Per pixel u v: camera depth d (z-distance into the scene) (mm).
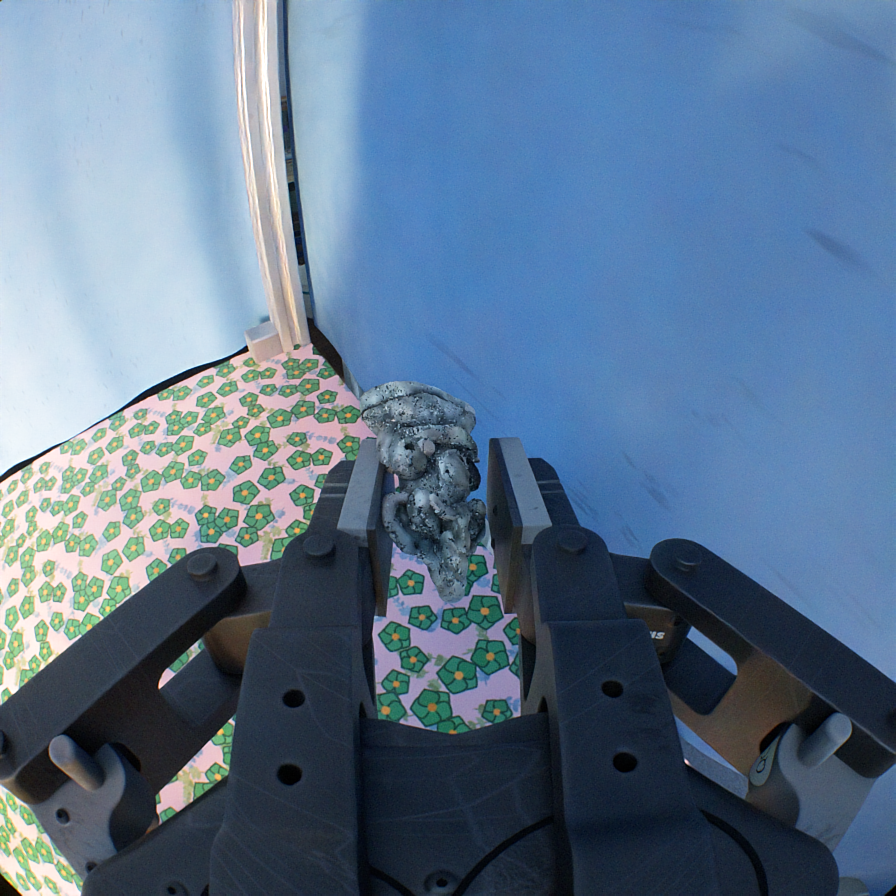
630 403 166
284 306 400
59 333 287
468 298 223
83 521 285
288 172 1513
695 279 119
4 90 113
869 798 92
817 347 91
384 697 229
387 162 222
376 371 351
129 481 317
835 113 55
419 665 244
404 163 212
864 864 69
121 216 277
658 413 155
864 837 82
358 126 225
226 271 379
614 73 101
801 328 94
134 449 341
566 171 138
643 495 178
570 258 158
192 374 1493
